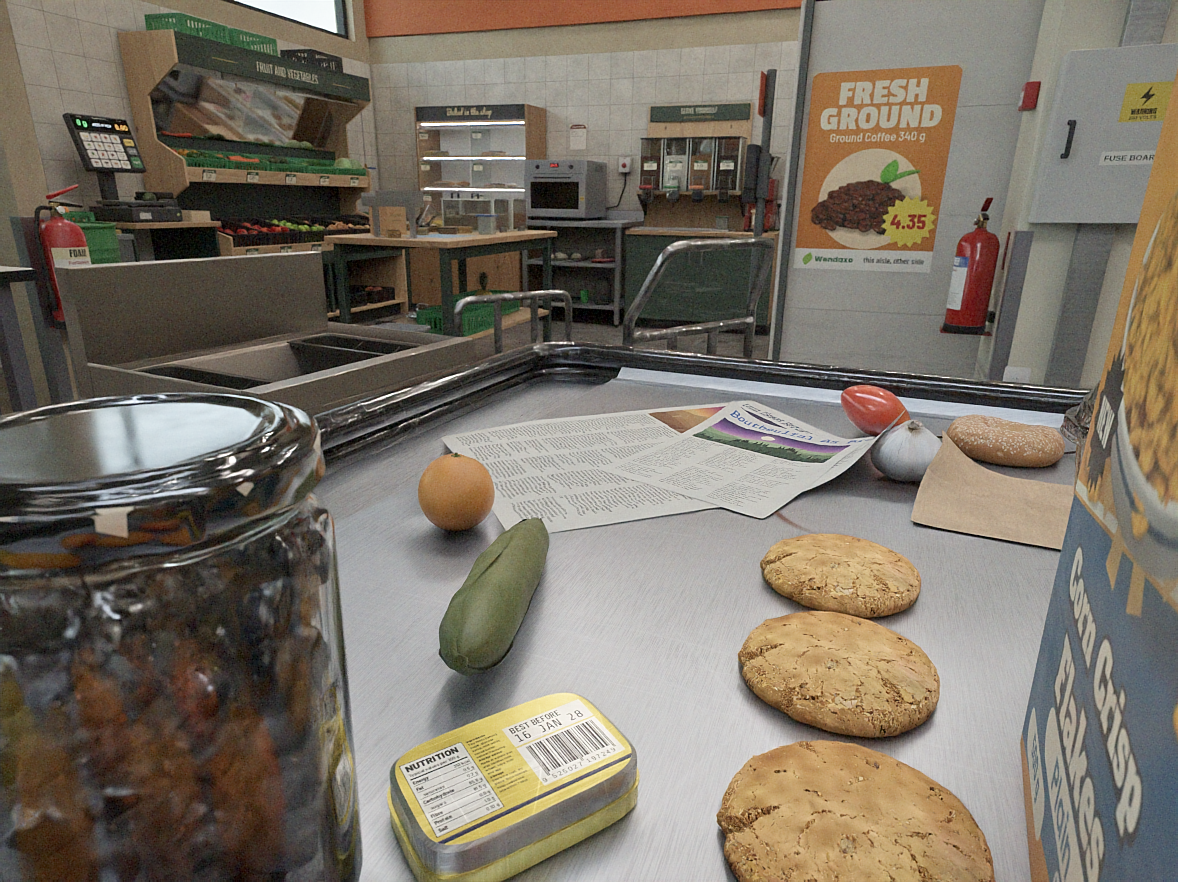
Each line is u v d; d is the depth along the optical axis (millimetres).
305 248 5700
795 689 322
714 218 6418
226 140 5683
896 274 3394
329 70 6045
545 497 552
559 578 438
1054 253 2709
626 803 269
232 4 5662
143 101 4959
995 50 3047
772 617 400
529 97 6713
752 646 354
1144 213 242
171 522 147
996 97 3088
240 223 5655
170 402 204
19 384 1979
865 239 3397
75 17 4638
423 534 493
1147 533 175
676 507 537
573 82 6540
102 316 1485
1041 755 260
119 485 146
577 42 6437
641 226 6678
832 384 831
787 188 3414
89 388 1495
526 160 6320
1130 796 160
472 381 807
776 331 3605
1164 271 202
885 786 262
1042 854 237
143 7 5026
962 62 3094
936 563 463
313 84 5897
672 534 497
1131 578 182
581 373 961
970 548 483
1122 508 201
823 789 260
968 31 3061
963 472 581
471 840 236
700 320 6181
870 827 246
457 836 238
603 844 260
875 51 3188
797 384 848
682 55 6172
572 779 261
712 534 497
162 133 5192
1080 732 209
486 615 327
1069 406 743
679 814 273
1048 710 258
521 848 246
